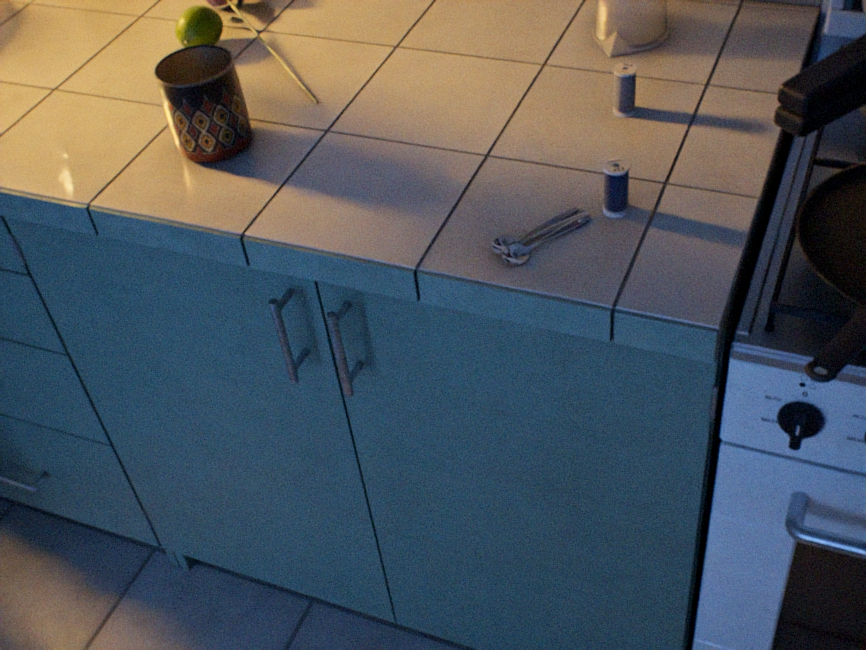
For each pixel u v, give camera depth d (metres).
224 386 1.402
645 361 1.068
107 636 1.822
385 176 1.163
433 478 1.360
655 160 1.137
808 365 0.871
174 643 1.799
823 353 0.883
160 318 1.351
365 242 1.083
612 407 1.135
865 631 1.430
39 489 1.778
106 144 1.265
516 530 1.368
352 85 1.308
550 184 1.124
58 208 1.199
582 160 1.149
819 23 1.351
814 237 1.017
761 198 1.076
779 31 1.305
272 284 1.215
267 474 1.517
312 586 1.707
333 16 1.444
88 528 1.994
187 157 1.215
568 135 1.186
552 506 1.301
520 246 1.044
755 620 1.269
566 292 1.000
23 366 1.577
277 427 1.421
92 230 1.202
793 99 0.954
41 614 1.866
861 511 1.069
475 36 1.367
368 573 1.604
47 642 1.824
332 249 1.080
